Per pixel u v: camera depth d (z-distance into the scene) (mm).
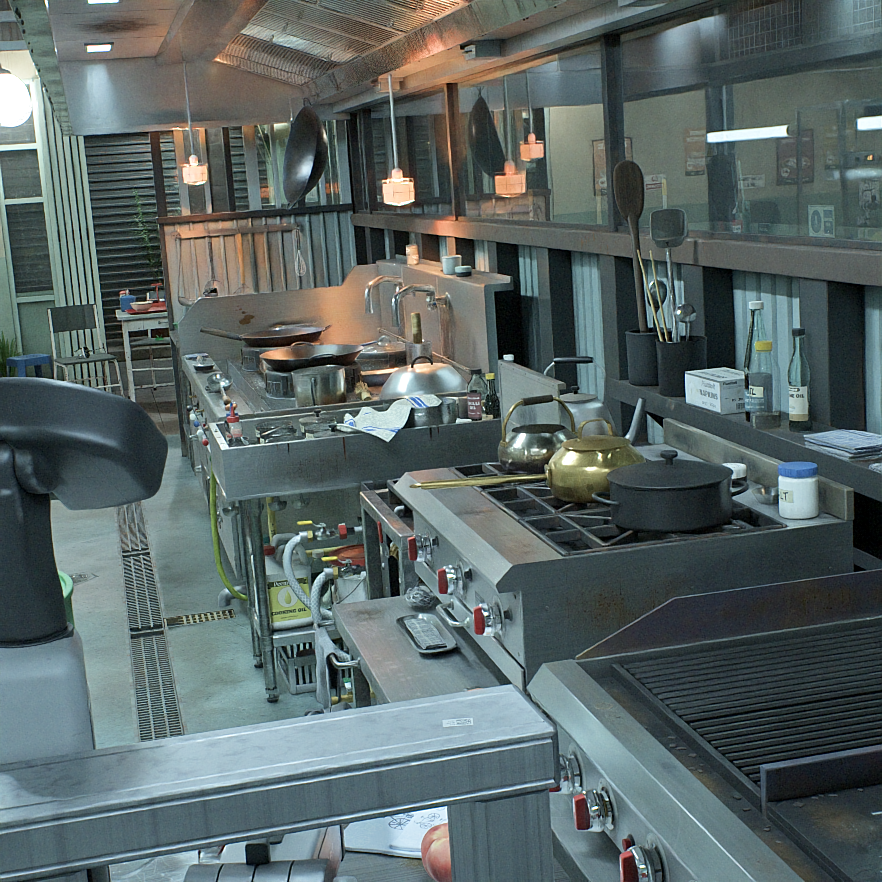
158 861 2132
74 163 11633
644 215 9684
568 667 2211
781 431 3349
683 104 9623
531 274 5889
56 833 1024
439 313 6471
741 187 9198
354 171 9137
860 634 2304
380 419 4703
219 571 5584
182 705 4781
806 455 3102
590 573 2688
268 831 1063
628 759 1872
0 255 11917
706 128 9688
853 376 3381
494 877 1120
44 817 1020
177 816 1044
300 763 1075
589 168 9544
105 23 6747
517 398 4031
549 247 5274
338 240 9186
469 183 15916
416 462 4657
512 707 1157
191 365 7181
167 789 1045
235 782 1052
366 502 4050
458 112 6641
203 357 7444
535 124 9412
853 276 3182
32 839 1021
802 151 8494
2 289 11964
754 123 9058
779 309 3771
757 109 8997
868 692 2074
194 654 5294
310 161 7914
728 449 3291
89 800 1035
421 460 4660
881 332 3298
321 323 7752
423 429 4645
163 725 4632
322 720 1158
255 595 4953
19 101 11352
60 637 1167
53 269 12052
